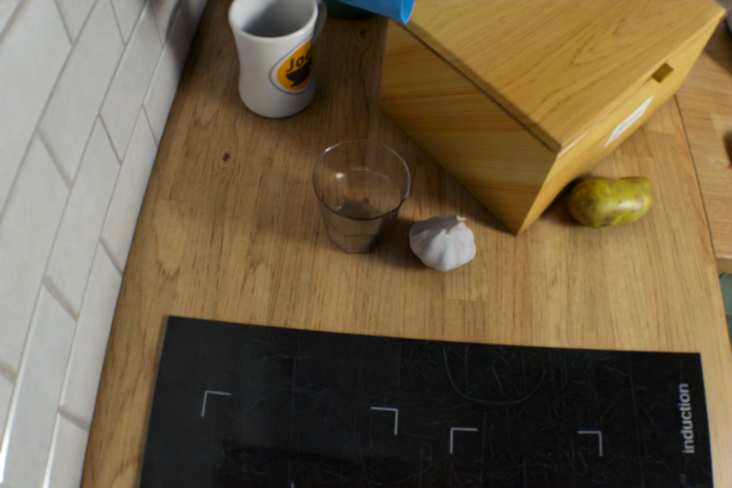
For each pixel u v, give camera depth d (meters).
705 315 0.597
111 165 0.516
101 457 0.490
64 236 0.434
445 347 0.561
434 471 0.505
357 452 0.509
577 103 0.521
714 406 0.549
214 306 0.568
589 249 0.625
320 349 0.552
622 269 0.617
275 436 0.511
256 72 0.621
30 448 0.384
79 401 0.473
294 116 0.681
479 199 0.640
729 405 0.550
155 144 0.639
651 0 0.609
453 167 0.644
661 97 0.689
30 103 0.360
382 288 0.589
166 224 0.605
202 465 0.493
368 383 0.540
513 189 0.584
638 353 0.568
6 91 0.328
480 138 0.578
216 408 0.518
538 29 0.564
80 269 0.468
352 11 0.743
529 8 0.578
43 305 0.405
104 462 0.489
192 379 0.529
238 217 0.615
